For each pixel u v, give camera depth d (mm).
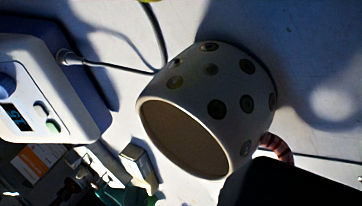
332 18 273
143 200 223
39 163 720
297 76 326
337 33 278
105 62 445
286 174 76
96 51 484
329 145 359
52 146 734
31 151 714
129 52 444
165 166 591
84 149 673
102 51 476
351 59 286
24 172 705
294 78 329
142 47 423
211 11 332
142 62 442
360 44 274
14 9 534
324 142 360
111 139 641
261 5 299
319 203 75
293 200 75
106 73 506
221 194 93
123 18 408
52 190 837
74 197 868
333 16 271
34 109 520
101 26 441
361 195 77
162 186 650
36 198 817
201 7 336
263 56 333
